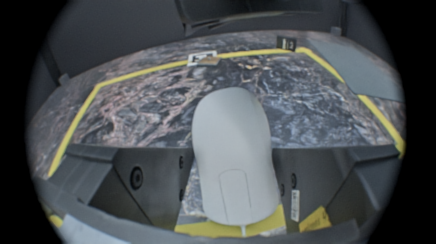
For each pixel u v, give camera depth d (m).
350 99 0.230
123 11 0.438
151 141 0.215
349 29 0.502
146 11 0.460
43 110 0.385
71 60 0.498
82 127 0.262
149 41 0.541
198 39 0.541
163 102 0.277
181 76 0.339
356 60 0.346
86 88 0.405
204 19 0.052
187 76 0.335
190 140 0.209
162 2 0.450
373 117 0.192
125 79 0.382
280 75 0.301
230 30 0.558
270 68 0.325
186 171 0.109
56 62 0.474
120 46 0.526
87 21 0.416
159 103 0.277
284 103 0.239
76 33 0.431
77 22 0.402
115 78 0.403
